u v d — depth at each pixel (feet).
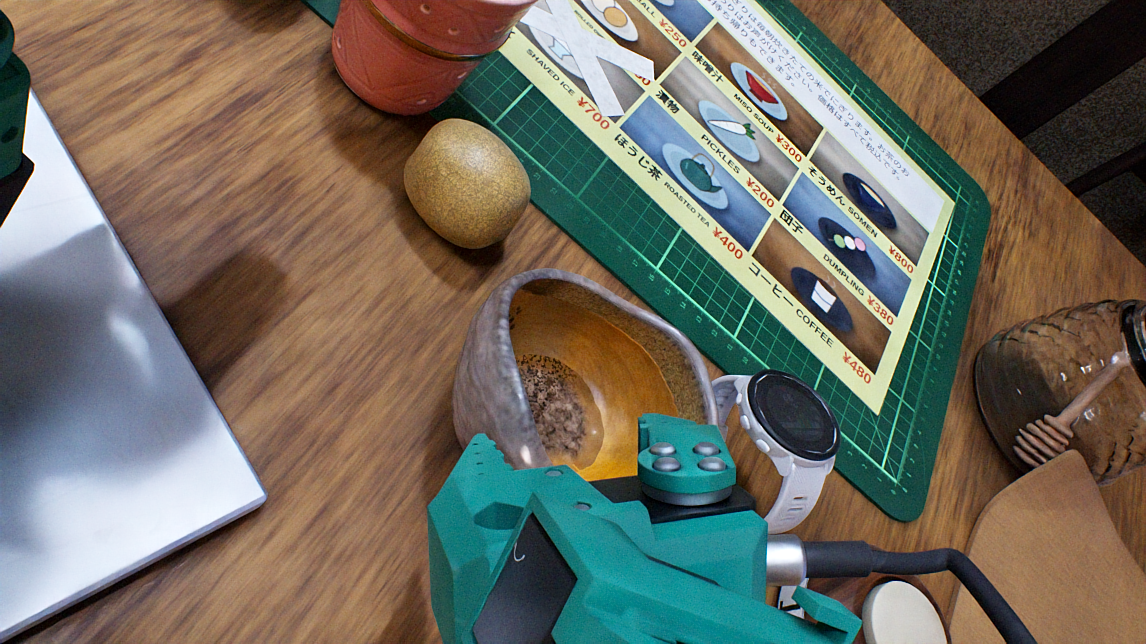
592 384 1.192
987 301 1.909
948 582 1.468
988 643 1.435
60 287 0.917
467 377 0.979
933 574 1.458
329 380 1.067
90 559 0.827
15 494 0.819
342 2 1.194
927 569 0.658
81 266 0.936
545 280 1.068
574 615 0.447
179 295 1.018
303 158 1.182
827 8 2.107
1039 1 5.839
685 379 1.106
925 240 1.863
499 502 0.630
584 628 0.435
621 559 0.500
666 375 1.132
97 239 0.957
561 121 1.456
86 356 0.901
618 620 0.446
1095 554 1.653
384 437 1.071
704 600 0.500
